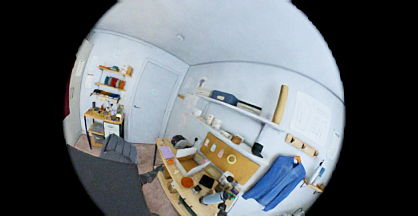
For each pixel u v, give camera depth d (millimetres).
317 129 207
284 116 527
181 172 668
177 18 415
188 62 1687
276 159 459
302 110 379
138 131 1545
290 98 489
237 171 719
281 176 356
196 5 237
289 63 401
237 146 614
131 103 1241
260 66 740
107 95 701
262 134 652
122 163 63
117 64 716
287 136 463
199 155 1074
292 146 409
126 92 1096
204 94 1014
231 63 1045
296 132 407
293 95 462
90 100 430
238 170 716
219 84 1139
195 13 341
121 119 971
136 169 73
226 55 952
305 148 282
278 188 317
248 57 768
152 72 1338
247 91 843
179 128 1631
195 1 188
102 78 560
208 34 637
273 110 618
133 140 1488
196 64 1672
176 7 249
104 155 53
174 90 1851
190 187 500
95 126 552
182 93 1806
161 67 1429
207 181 647
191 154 934
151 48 1063
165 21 447
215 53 1007
